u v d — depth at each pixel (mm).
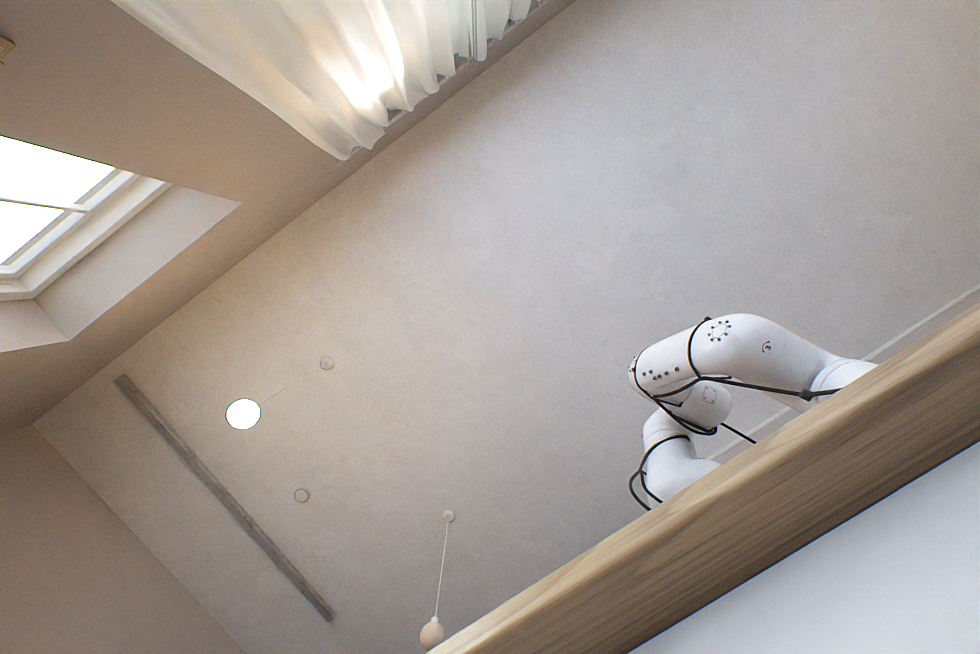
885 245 2992
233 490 3282
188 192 2285
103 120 1300
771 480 281
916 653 210
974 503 248
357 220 2967
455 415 3188
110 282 2360
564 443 3222
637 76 2822
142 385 3152
